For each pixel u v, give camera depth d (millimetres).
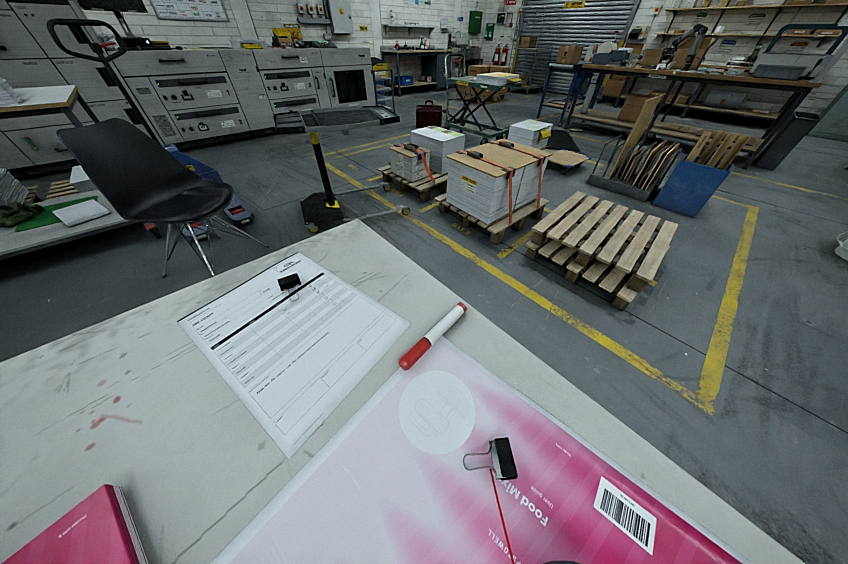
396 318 408
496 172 1699
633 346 1332
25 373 335
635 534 234
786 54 2800
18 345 1281
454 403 316
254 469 265
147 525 234
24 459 268
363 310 418
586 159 3011
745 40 4680
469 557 222
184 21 4051
